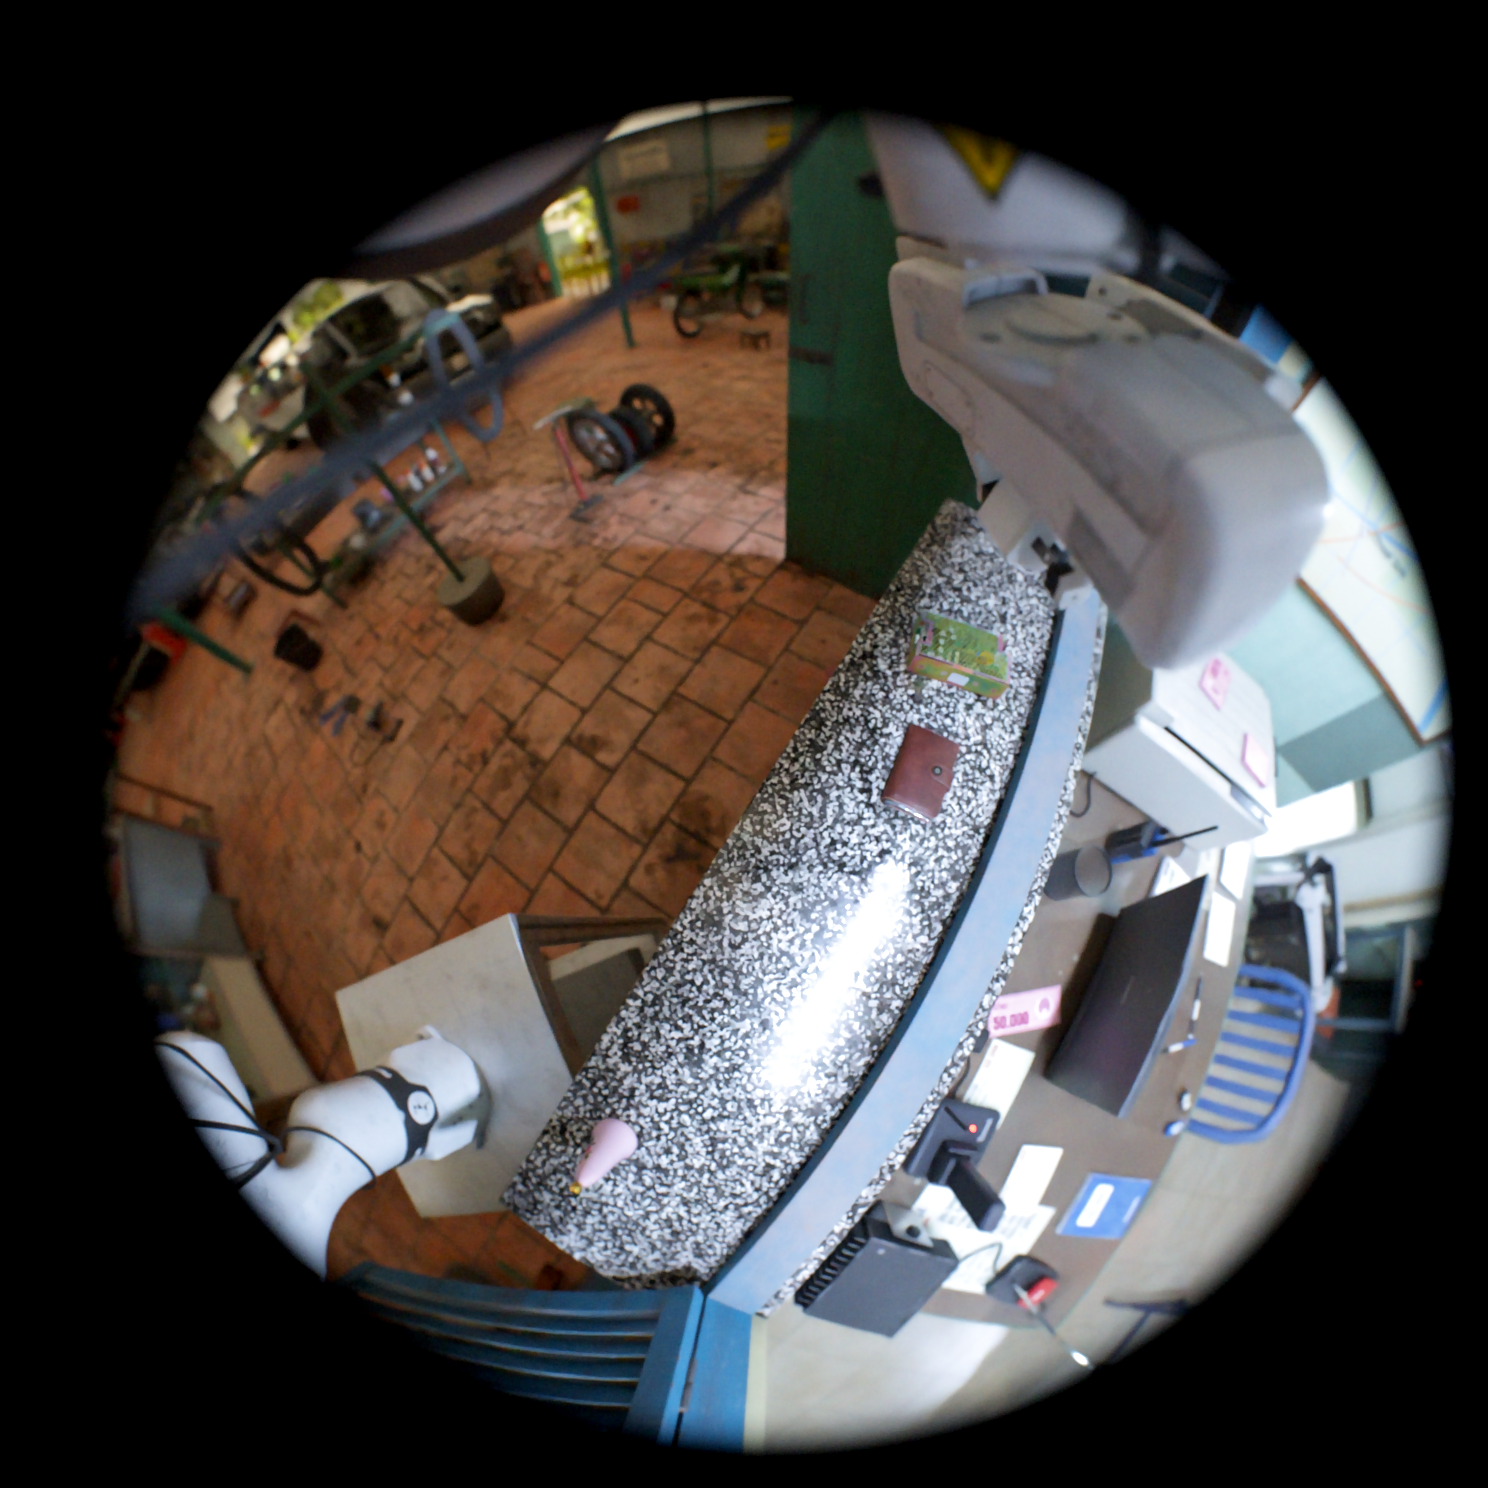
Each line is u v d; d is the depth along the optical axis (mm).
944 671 490
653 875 1361
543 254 4308
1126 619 99
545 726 1547
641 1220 300
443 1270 730
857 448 1117
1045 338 66
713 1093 359
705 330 3322
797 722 1545
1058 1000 542
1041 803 428
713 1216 306
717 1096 358
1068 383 58
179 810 1391
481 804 1442
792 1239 276
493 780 1472
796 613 1713
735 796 1451
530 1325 172
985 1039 430
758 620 1701
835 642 1662
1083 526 98
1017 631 545
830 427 1092
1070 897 587
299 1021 1066
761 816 456
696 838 1405
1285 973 497
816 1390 604
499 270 4649
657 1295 233
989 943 380
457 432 2681
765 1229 284
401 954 1228
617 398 2596
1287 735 589
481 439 1287
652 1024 383
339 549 1835
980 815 455
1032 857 408
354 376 631
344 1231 690
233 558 2615
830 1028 382
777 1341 731
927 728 491
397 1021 401
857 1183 299
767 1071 367
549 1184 309
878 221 455
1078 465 84
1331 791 1424
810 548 1652
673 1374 131
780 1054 374
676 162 2428
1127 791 622
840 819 455
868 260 560
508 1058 399
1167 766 513
